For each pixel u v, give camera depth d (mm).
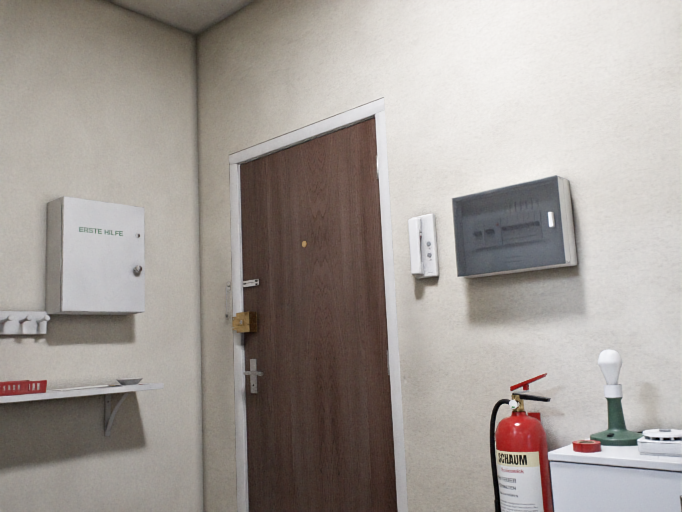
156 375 2924
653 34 1804
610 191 1852
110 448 2720
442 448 2166
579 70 1941
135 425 2817
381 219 2422
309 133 2718
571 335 1898
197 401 3067
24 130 2626
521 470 1799
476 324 2114
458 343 2154
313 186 2699
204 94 3256
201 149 3238
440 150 2260
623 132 1840
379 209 2449
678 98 1748
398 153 2386
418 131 2331
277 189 2851
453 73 2247
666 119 1764
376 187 2467
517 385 1885
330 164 2642
